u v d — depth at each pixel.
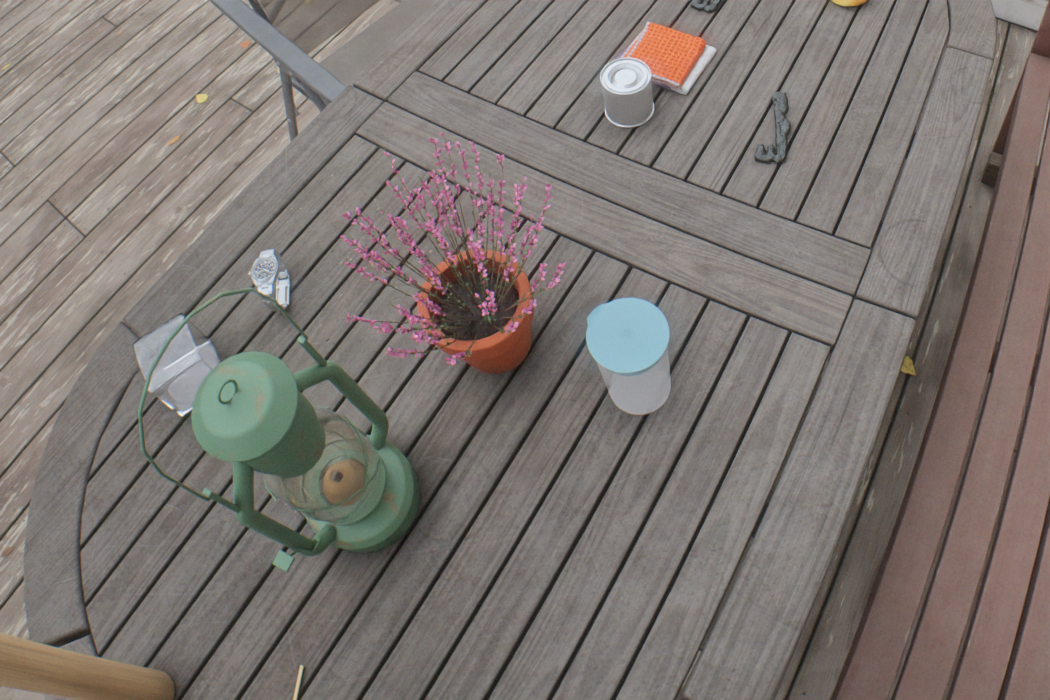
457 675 0.588
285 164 1.056
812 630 1.188
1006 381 1.168
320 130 1.110
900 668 1.130
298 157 1.068
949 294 1.746
